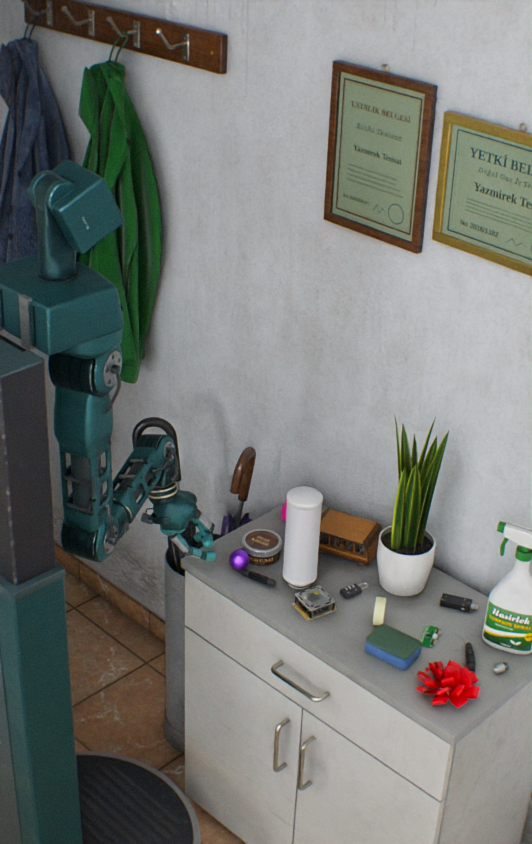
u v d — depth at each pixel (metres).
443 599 2.472
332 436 2.724
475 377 2.373
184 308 2.951
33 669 2.075
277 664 2.436
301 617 2.425
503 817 2.529
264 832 2.718
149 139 2.836
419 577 2.469
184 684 3.015
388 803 2.352
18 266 1.963
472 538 2.520
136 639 3.517
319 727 2.431
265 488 2.956
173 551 2.933
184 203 2.822
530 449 2.333
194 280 2.889
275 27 2.437
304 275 2.618
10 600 1.986
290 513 2.418
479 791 2.362
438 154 2.256
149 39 2.691
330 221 2.488
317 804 2.528
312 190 2.518
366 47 2.290
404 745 2.258
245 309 2.792
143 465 2.340
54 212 1.845
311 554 2.462
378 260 2.452
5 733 2.188
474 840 2.453
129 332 2.949
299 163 2.518
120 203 2.847
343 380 2.640
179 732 3.106
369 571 2.569
